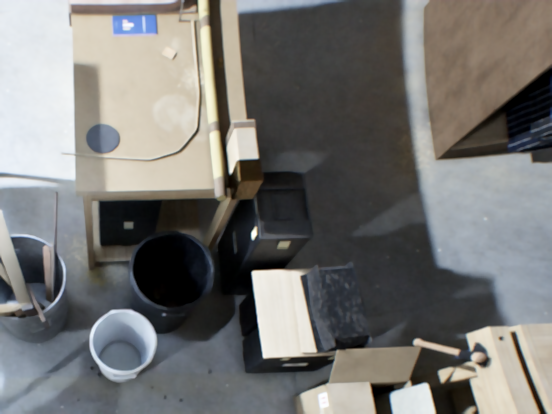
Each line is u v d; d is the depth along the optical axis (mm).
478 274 3033
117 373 2346
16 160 3174
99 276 2976
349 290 2313
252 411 2778
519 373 1940
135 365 2827
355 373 2352
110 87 2252
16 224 3054
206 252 2428
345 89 3371
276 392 2811
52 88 3325
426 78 3382
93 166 2143
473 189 3183
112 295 2945
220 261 2978
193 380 2817
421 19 3494
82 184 2118
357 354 2294
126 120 2208
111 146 2165
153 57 2300
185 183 2132
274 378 2833
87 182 2121
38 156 3186
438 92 3269
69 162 3181
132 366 2825
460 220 3127
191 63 2296
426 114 3322
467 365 2350
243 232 2504
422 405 2292
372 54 3438
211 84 2207
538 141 3058
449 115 3164
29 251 2570
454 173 3212
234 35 2340
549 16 2762
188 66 2292
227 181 2139
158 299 2902
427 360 2884
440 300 2985
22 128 3238
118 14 2352
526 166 3219
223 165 2112
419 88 3371
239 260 2582
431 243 3084
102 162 2149
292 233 2264
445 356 2893
